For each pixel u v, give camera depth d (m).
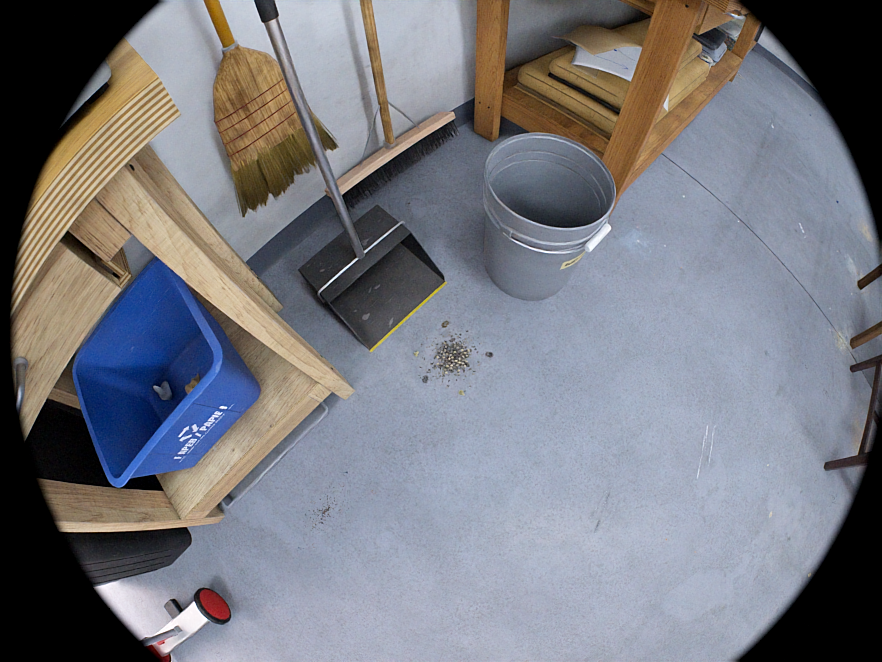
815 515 0.767
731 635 0.664
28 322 0.186
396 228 1.012
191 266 0.344
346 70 0.798
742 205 1.201
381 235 1.006
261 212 0.948
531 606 0.782
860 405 0.881
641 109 0.744
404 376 1.002
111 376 0.647
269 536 0.853
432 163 1.254
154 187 0.294
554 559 0.826
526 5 0.992
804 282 1.078
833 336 0.993
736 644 0.644
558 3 1.071
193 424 0.594
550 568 0.818
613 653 0.706
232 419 0.726
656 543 0.819
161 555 0.695
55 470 0.465
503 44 0.899
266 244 1.045
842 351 0.968
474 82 1.180
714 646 0.660
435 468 0.919
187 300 0.582
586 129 1.033
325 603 0.790
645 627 0.727
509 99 1.101
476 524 0.868
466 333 1.039
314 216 1.126
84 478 0.556
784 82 1.732
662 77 0.628
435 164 1.252
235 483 0.786
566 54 0.932
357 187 1.012
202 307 0.729
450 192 1.205
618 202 1.187
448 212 1.177
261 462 0.921
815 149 1.418
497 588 0.805
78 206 0.154
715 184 1.235
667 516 0.843
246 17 0.494
